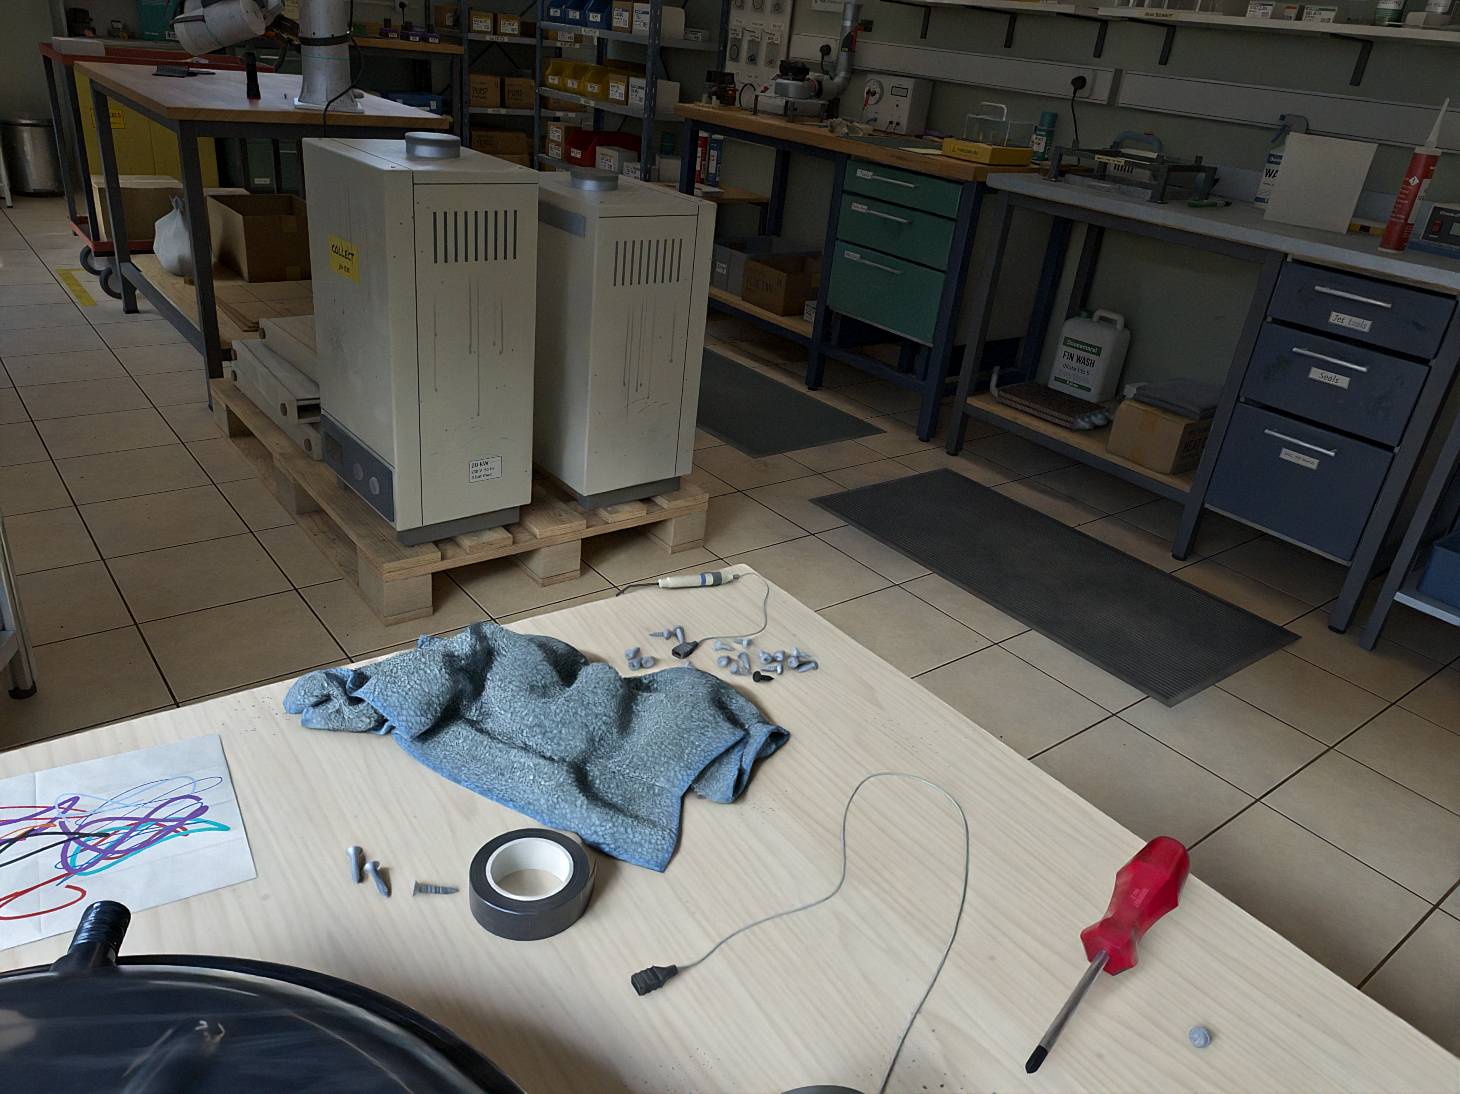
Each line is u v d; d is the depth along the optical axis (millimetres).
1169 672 2258
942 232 3190
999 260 3070
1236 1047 484
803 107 4058
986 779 644
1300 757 2029
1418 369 2262
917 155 3155
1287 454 2512
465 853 543
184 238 3448
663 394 2333
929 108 3815
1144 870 543
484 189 1894
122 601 2088
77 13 5249
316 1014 362
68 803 544
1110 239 3367
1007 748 675
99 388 3093
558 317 2232
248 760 589
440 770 595
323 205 2003
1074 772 1910
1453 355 2209
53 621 2001
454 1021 454
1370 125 2701
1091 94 3272
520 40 6286
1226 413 2613
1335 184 2517
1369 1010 512
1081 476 3292
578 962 488
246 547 2334
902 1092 445
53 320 3611
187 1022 349
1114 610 2490
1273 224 2568
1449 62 2577
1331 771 1997
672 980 485
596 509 2388
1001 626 2371
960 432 3300
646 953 497
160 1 5410
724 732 620
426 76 6525
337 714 614
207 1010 355
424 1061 356
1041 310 3532
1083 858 589
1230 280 3096
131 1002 355
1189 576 2714
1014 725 2025
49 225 4835
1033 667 2225
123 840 525
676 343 2297
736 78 4535
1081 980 494
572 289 2167
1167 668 2273
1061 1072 462
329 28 2843
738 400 3598
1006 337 3540
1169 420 2747
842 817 599
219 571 2230
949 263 3192
